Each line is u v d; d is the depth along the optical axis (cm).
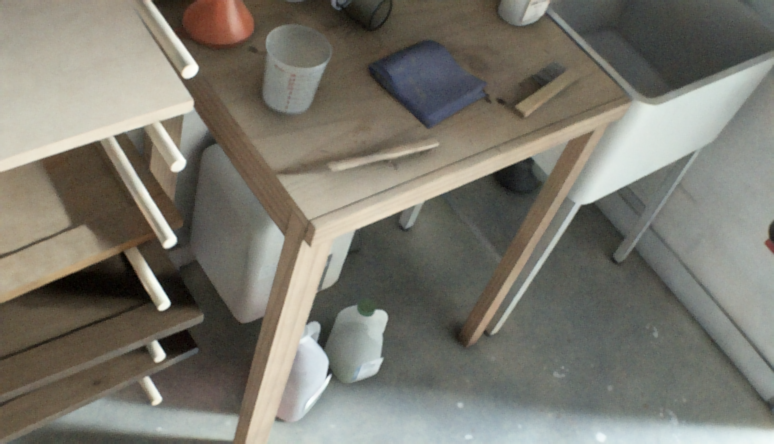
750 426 233.9
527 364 228.9
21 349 130.5
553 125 152.7
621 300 250.2
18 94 101.7
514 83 157.1
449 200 227.4
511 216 259.1
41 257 123.5
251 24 147.0
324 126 139.0
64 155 136.4
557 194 182.1
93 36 110.7
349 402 209.6
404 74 148.3
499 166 148.3
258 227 177.6
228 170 183.6
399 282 234.7
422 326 228.1
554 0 206.3
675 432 226.8
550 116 154.1
